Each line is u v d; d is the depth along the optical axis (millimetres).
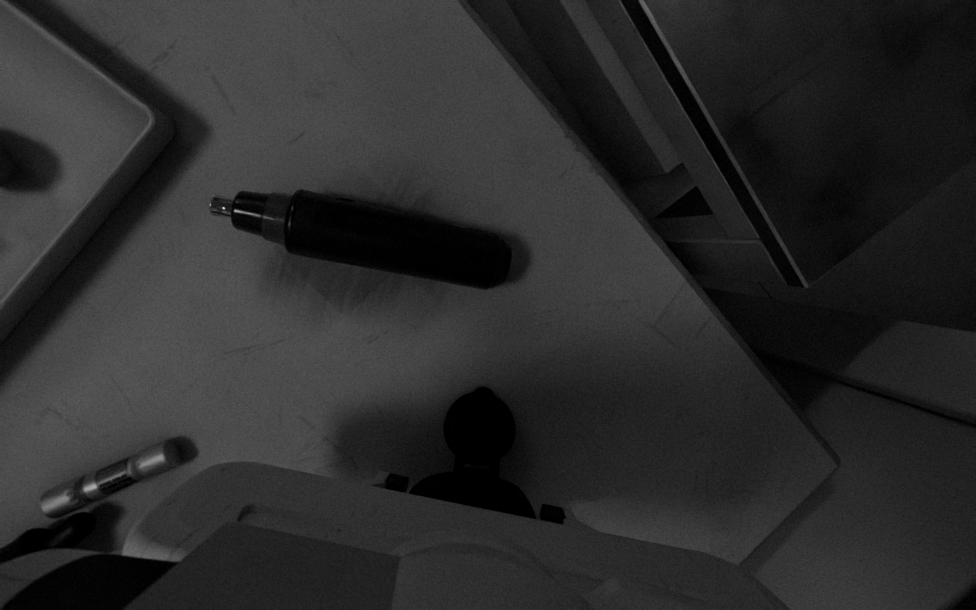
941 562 271
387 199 242
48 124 212
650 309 273
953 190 922
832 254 295
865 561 295
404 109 238
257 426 245
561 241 259
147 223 225
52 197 216
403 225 219
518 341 262
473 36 239
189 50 219
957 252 941
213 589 74
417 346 253
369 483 220
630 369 275
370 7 230
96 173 217
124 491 238
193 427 240
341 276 243
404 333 251
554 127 251
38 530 227
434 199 246
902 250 921
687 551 191
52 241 200
